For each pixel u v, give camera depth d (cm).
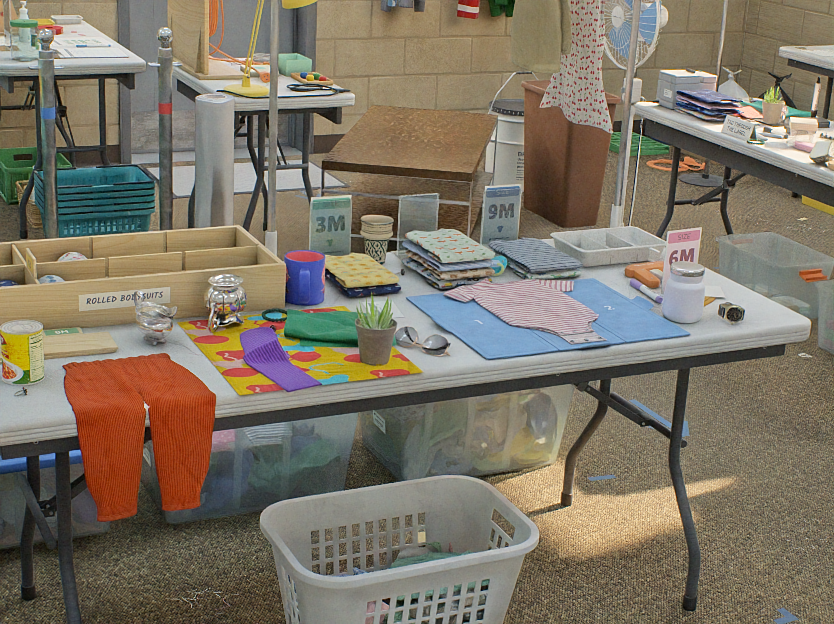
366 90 777.7
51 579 344.0
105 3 703.9
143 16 729.3
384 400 285.4
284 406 271.3
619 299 329.1
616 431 444.7
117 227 568.8
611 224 380.5
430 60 788.0
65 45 620.1
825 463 430.2
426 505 344.5
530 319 311.3
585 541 376.0
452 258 327.7
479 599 325.4
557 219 664.2
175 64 528.3
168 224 546.6
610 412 458.7
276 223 644.2
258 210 663.1
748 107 555.8
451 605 325.2
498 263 341.6
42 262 318.2
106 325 297.0
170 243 329.5
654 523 387.7
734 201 725.1
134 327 297.0
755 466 425.6
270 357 281.1
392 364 284.4
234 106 519.7
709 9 854.8
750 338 315.5
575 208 659.9
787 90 840.8
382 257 345.0
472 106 808.3
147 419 260.2
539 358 293.1
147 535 366.9
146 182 565.9
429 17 779.6
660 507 396.9
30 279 296.9
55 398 260.3
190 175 714.7
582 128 645.4
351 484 400.5
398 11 770.8
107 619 328.6
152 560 355.0
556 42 344.2
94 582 343.7
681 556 371.0
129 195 564.5
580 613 341.8
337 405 281.2
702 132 524.4
